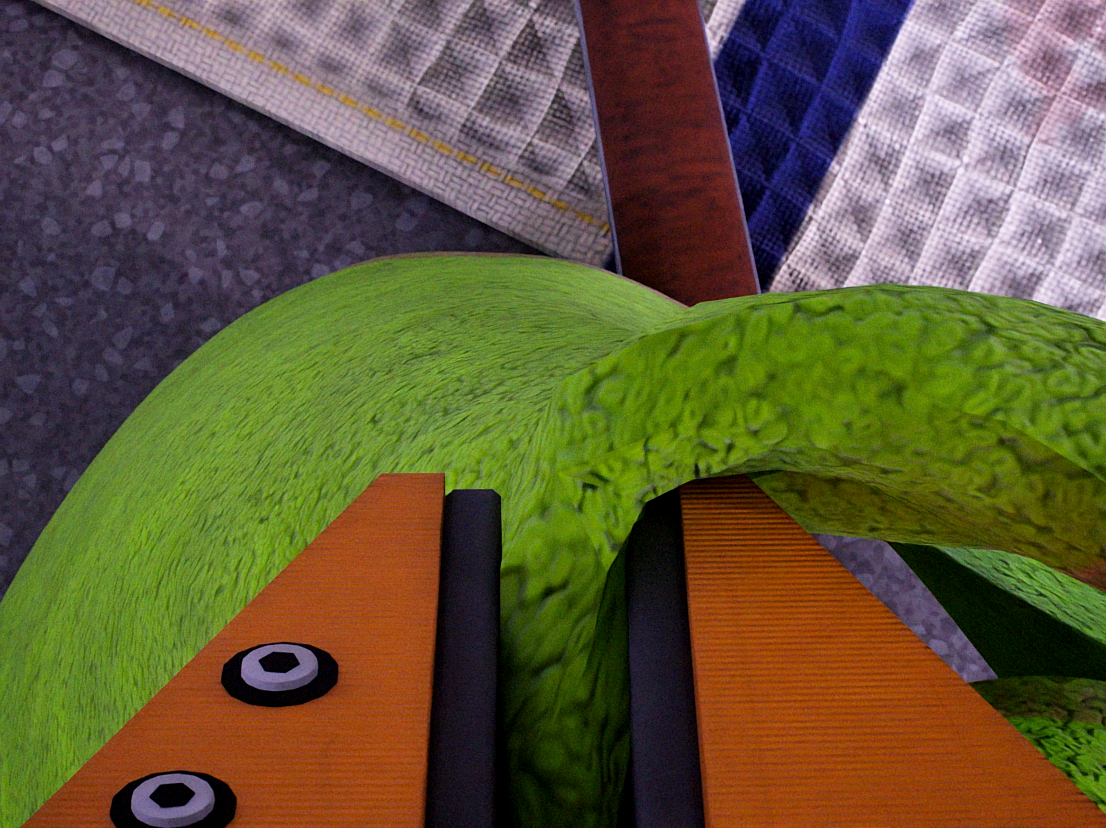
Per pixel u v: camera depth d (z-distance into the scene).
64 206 0.289
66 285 0.287
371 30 0.289
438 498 0.096
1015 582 0.156
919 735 0.082
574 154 0.286
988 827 0.077
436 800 0.082
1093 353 0.093
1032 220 0.283
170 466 0.173
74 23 0.294
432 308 0.165
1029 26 0.288
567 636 0.091
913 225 0.283
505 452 0.111
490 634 0.090
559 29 0.289
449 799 0.082
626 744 0.090
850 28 0.288
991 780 0.080
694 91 0.273
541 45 0.289
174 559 0.152
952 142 0.285
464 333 0.148
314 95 0.288
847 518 0.102
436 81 0.288
